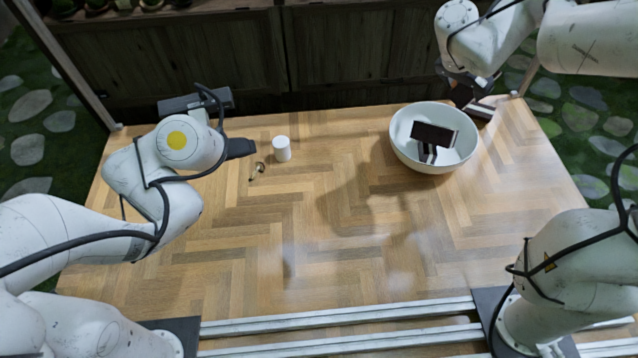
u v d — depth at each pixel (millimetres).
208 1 1661
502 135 1128
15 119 2449
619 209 419
